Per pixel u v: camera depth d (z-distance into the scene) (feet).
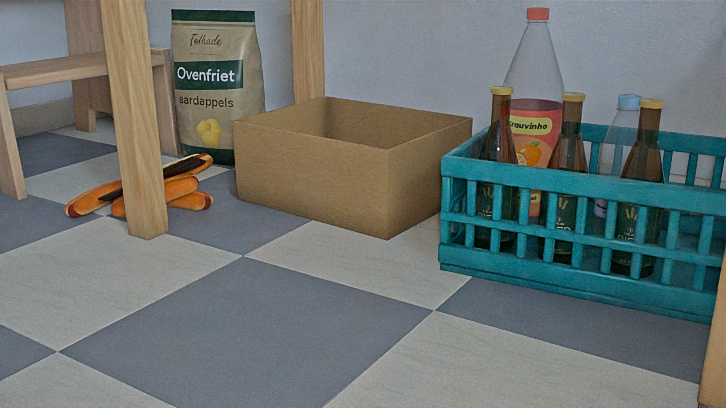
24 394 2.307
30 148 5.185
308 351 2.550
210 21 4.568
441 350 2.548
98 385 2.356
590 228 3.520
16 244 3.492
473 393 2.300
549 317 2.764
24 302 2.915
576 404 2.237
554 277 2.917
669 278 2.703
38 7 5.432
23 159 4.913
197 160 3.855
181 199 3.899
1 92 3.949
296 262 3.269
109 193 3.796
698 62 3.507
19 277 3.138
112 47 3.242
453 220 3.056
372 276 3.124
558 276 2.907
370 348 2.565
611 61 3.736
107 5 3.178
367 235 3.565
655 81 3.645
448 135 3.770
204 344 2.599
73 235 3.597
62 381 2.378
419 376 2.395
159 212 3.548
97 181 4.429
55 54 5.629
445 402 2.257
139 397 2.292
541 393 2.295
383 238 3.506
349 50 4.607
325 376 2.400
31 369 2.446
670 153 3.368
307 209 3.770
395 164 3.417
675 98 3.616
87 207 3.803
